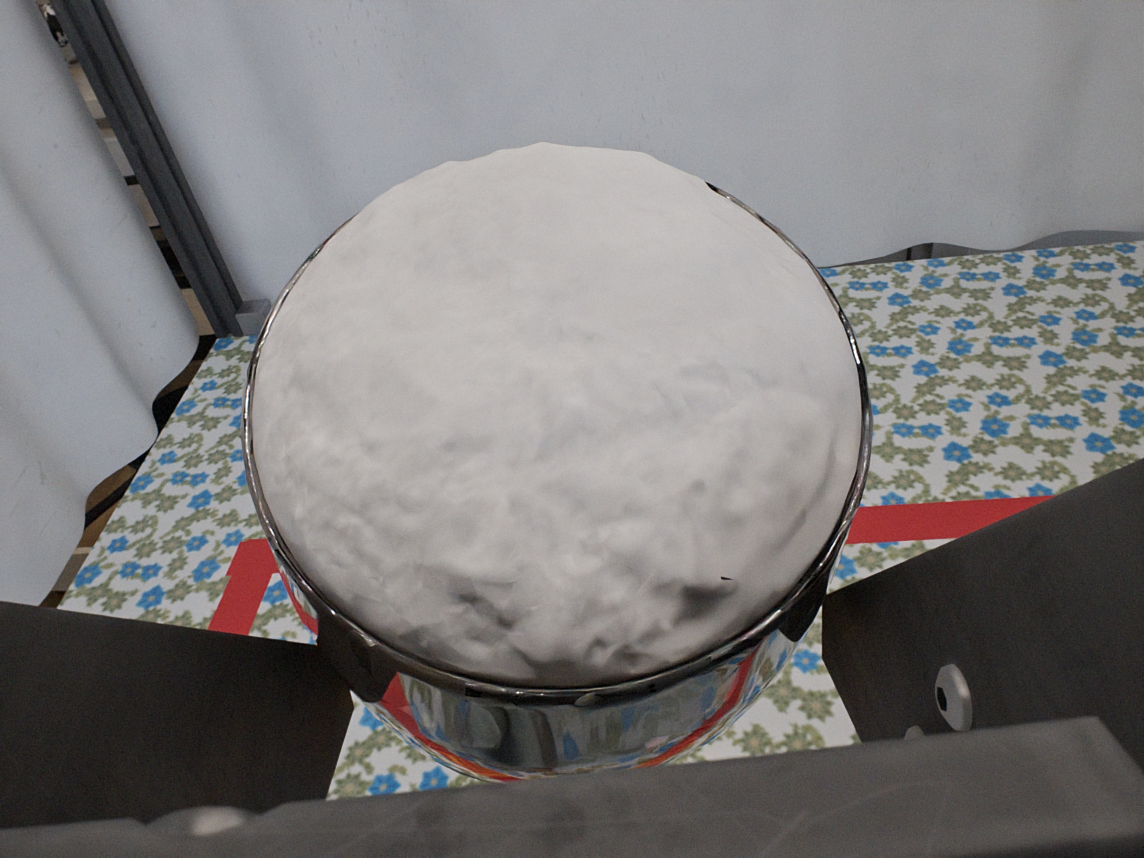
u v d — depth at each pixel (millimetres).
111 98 764
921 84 767
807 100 766
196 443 802
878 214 839
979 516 614
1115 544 54
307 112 812
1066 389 695
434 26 755
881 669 104
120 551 711
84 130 772
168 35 769
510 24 736
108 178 800
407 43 773
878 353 761
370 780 531
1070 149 800
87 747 65
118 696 70
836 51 734
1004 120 768
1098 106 775
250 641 97
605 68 778
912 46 743
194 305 1559
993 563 71
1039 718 66
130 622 73
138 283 832
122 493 1623
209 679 86
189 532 716
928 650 88
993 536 71
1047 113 766
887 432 688
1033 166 796
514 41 745
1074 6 711
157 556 700
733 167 828
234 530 710
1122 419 663
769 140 804
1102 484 54
